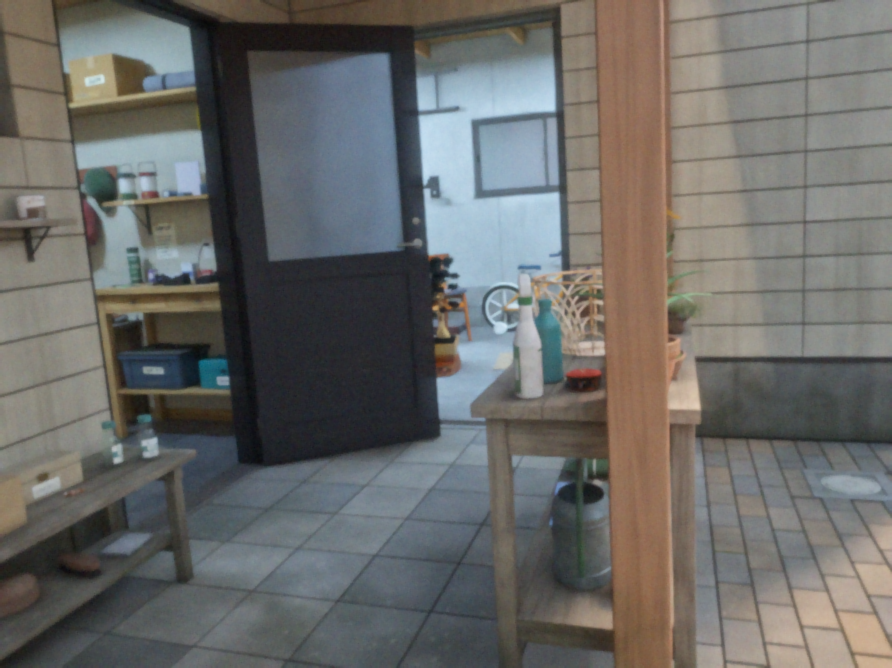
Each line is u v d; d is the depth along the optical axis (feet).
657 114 3.882
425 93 22.887
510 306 21.906
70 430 7.797
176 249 13.910
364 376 11.741
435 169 23.211
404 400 12.020
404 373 11.958
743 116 10.489
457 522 8.890
